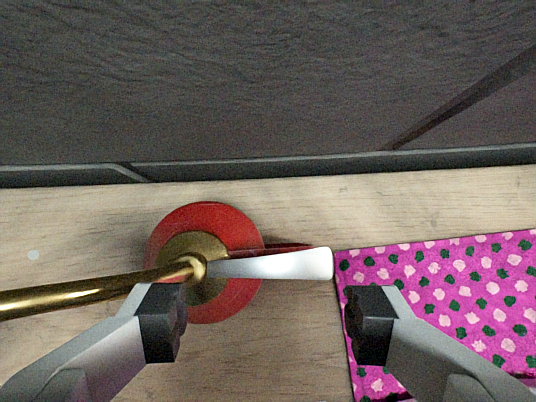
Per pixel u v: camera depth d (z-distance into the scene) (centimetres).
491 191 29.7
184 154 23.9
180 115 16.4
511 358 28.1
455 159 31.6
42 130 17.8
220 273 15.4
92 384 7.8
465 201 29.6
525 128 22.9
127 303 9.0
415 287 28.3
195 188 28.7
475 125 21.1
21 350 26.9
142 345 8.9
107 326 8.1
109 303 27.5
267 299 28.0
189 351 27.4
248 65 11.9
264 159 27.4
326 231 28.8
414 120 19.2
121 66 11.7
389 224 29.1
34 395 6.5
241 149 23.2
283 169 31.3
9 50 11.0
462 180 29.7
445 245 28.7
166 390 27.1
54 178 30.1
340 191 29.2
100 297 10.7
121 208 28.2
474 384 6.7
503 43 12.0
